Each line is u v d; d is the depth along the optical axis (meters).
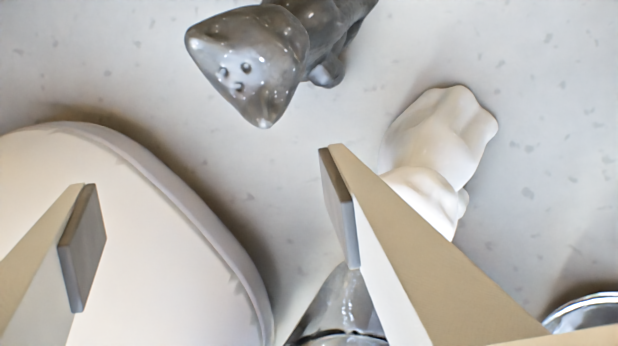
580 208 0.363
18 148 0.352
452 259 0.105
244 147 0.399
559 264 0.373
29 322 0.113
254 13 0.276
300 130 0.389
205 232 0.371
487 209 0.375
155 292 0.328
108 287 0.314
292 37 0.278
